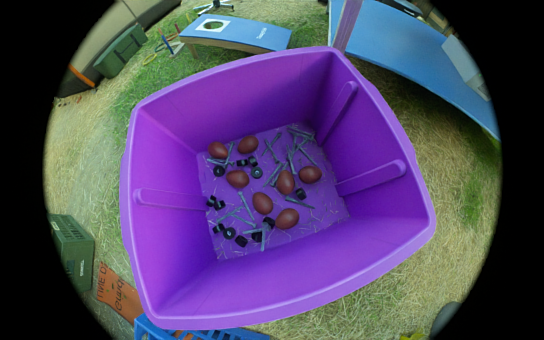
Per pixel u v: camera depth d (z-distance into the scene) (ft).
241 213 1.449
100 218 1.446
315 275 0.605
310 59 0.920
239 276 0.839
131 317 1.019
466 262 1.044
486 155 1.548
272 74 0.978
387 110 0.704
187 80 0.816
